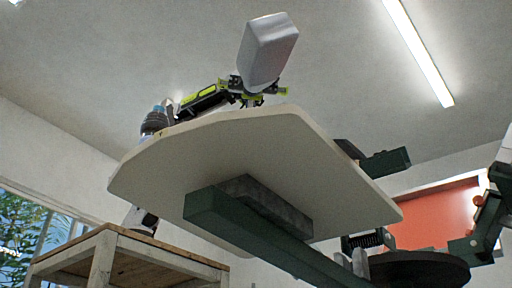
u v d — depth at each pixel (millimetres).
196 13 2823
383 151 1183
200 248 4832
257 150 698
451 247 1267
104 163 4121
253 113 633
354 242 1231
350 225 922
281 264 865
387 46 3034
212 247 5001
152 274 1205
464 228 1840
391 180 4336
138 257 1020
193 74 3277
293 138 671
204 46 3050
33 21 2888
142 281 1255
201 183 785
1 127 3414
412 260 1205
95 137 3944
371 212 872
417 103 3521
